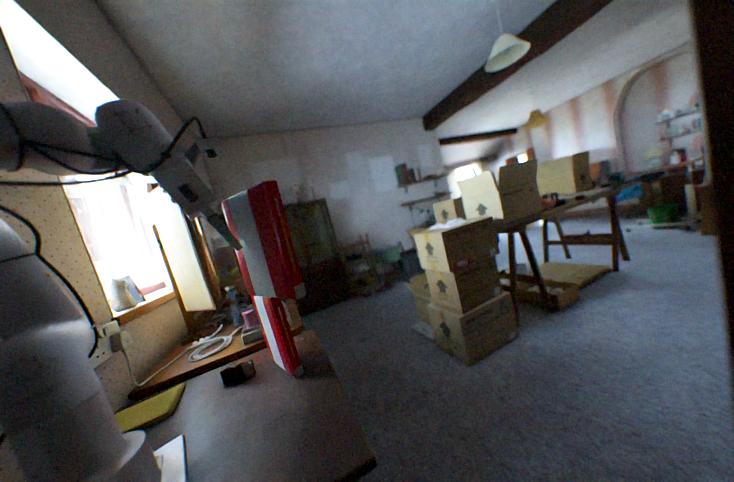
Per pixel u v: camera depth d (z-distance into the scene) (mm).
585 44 3255
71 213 719
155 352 913
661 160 4877
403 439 1116
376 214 3995
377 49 2293
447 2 1961
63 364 302
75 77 1061
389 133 4088
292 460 357
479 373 1398
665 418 922
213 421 490
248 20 1669
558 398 1117
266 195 386
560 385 1182
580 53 3480
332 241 3644
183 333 1177
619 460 832
